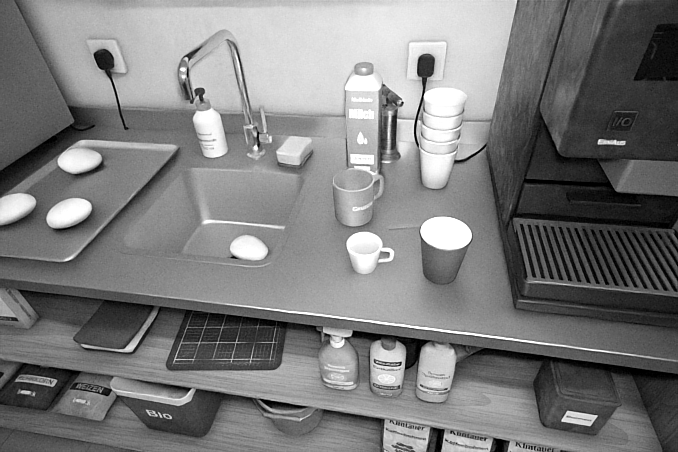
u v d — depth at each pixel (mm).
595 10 431
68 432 1349
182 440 1309
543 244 706
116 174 1013
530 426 909
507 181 749
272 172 989
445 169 866
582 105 458
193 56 720
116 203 917
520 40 746
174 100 1147
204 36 1018
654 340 594
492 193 882
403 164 990
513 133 735
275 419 1226
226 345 1102
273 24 969
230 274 735
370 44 956
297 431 1272
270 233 1064
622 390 963
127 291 716
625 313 598
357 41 958
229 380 1027
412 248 763
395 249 763
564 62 507
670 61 415
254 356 1072
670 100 439
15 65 1012
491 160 919
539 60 615
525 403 948
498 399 958
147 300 718
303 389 998
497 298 664
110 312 1148
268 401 1336
